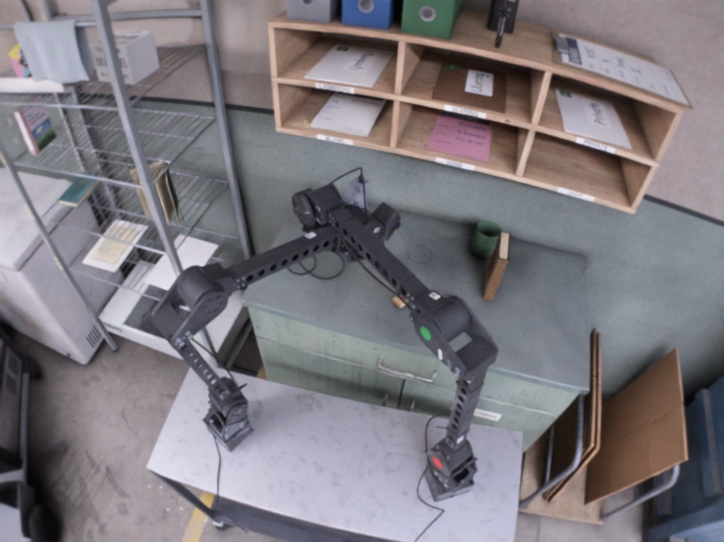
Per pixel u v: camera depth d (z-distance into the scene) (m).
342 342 1.339
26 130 1.260
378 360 1.355
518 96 0.985
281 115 1.087
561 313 1.315
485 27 0.917
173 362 2.237
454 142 1.083
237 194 1.709
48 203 1.754
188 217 1.964
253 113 1.453
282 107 1.079
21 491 1.517
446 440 0.959
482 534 1.011
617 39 0.935
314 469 1.118
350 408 1.233
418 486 1.032
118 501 1.744
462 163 1.031
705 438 1.482
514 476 1.110
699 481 1.475
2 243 1.591
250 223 1.872
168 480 1.168
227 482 1.081
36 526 1.467
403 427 1.201
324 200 0.956
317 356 1.447
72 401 2.041
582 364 1.200
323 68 1.029
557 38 0.861
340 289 1.350
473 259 1.445
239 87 1.388
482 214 1.493
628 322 1.636
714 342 1.550
